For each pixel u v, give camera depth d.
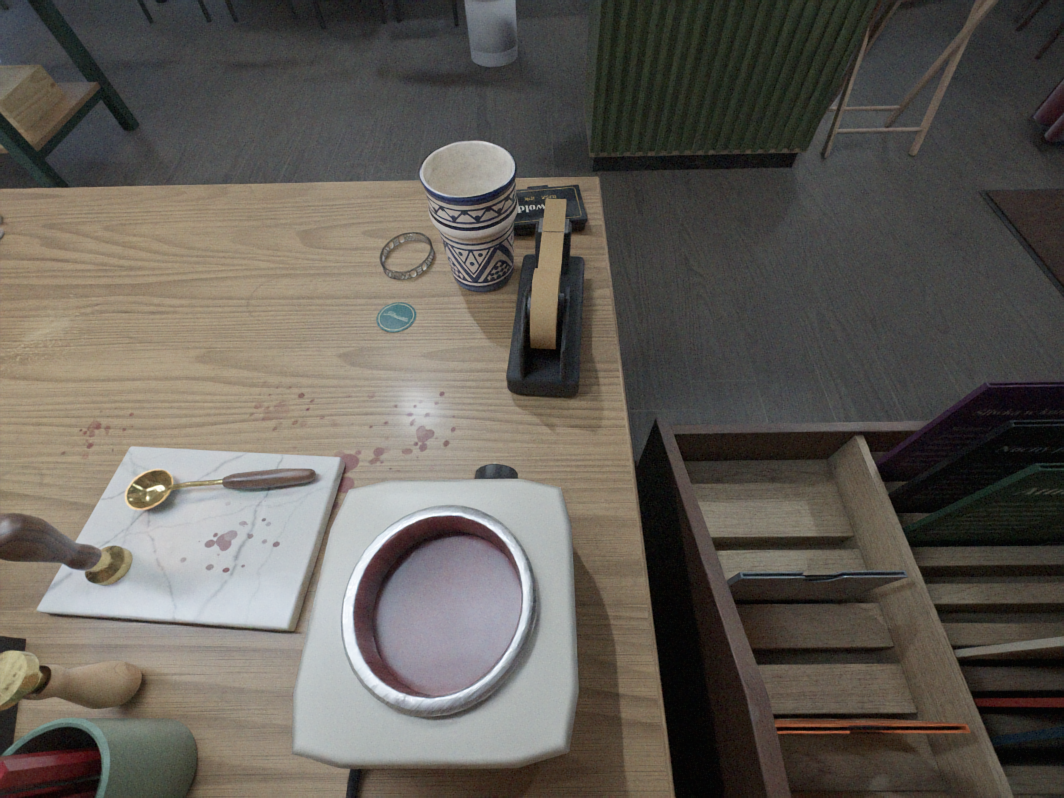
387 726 0.222
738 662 0.395
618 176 2.067
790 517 0.700
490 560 0.281
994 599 0.613
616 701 0.289
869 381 1.477
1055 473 0.459
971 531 0.617
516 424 0.394
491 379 0.418
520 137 2.245
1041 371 1.484
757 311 1.639
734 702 0.398
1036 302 1.636
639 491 0.788
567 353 0.397
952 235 1.825
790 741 0.559
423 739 0.219
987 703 0.510
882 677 0.591
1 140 1.795
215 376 0.426
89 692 0.264
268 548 0.331
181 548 0.332
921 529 0.609
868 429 0.675
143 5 2.959
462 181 0.440
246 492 0.354
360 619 0.247
